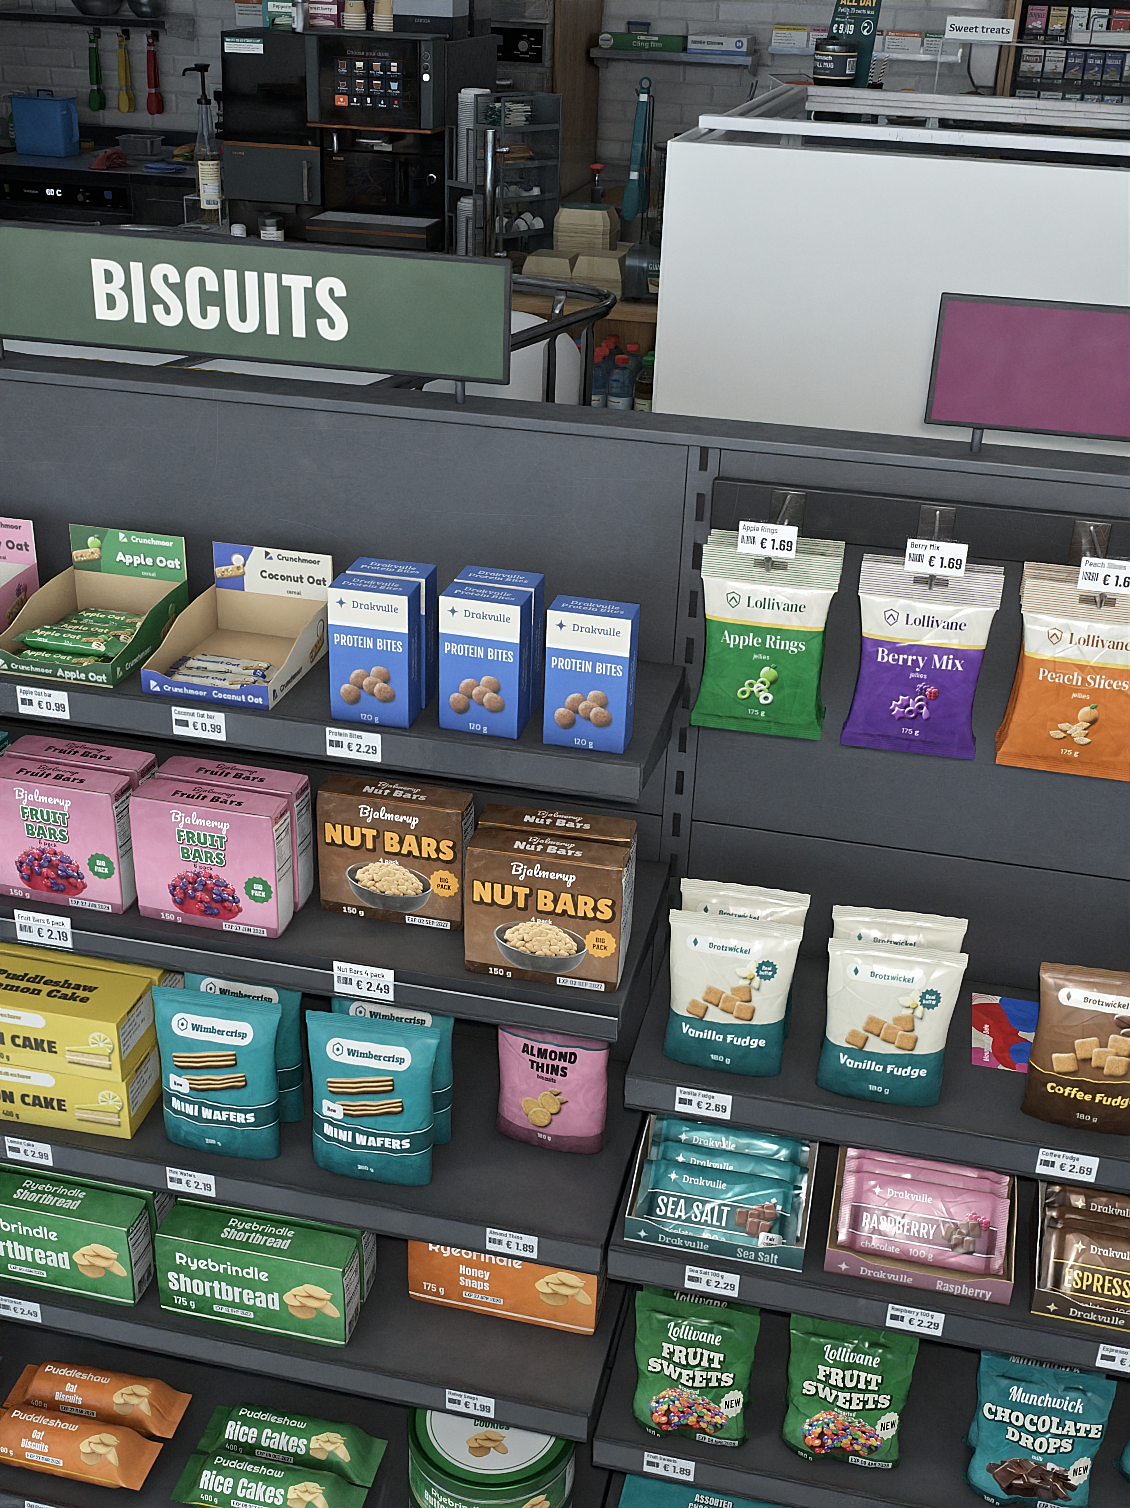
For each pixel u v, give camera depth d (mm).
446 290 1589
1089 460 1531
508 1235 1645
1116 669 1409
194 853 1589
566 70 5957
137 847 1602
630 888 1568
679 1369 1670
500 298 1580
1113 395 1493
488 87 4700
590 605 1453
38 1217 1785
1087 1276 1567
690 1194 1644
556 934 1531
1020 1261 1631
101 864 1617
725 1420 1689
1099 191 1986
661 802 1745
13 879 1653
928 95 2930
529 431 1604
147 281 1653
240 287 1634
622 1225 1657
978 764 1646
